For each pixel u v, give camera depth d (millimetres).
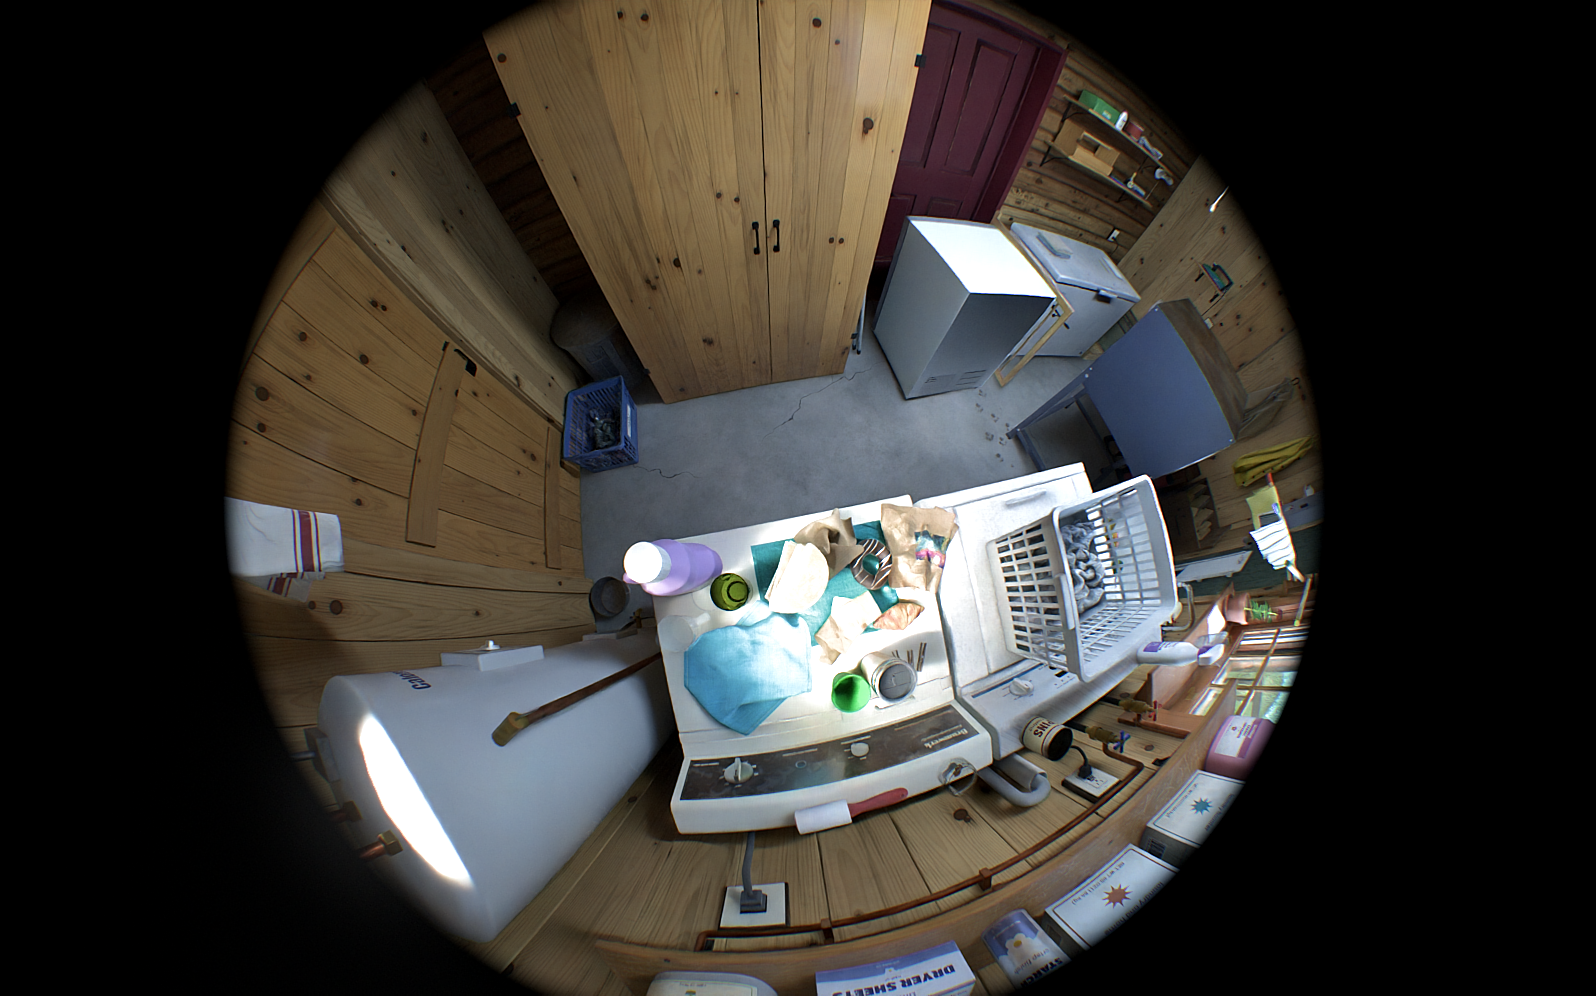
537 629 1118
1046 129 731
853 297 1366
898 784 497
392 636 465
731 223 922
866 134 631
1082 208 1171
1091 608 705
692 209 838
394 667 438
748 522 1744
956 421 1893
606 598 1638
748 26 285
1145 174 667
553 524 1436
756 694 685
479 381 996
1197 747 153
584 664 736
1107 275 1277
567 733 477
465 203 684
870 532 803
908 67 389
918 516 813
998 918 132
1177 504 1308
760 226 954
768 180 781
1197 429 646
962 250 1149
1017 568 641
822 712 693
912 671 564
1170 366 686
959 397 1941
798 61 398
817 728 679
